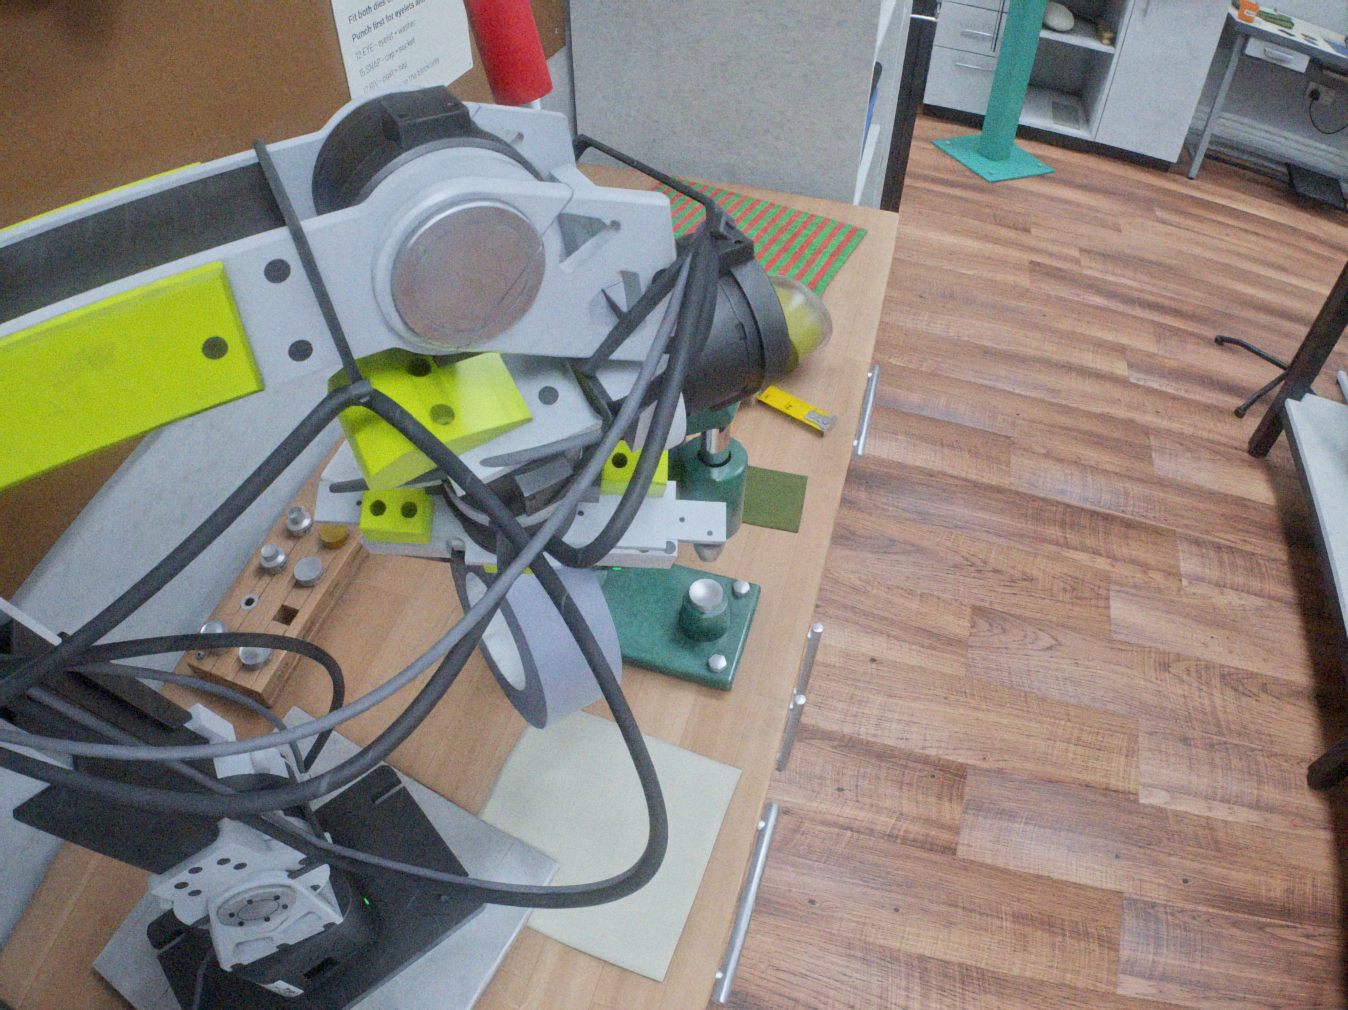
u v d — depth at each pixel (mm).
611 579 675
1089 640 1711
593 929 512
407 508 367
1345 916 1280
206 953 468
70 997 455
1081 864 1395
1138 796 1476
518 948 504
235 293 182
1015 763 1532
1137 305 2545
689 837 554
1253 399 2179
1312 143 3283
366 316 207
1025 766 1527
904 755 1549
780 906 1367
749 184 1166
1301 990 1201
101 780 205
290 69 582
